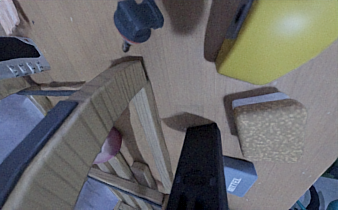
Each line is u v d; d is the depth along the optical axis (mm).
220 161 101
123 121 210
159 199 259
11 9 139
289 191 164
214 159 100
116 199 540
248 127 95
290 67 50
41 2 136
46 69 194
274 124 87
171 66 124
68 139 58
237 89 114
